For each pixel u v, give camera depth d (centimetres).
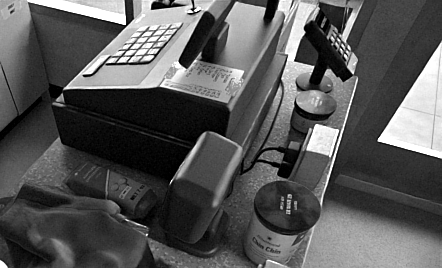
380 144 181.4
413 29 136.1
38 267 52.6
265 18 76.5
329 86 96.7
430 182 185.6
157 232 71.6
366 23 142.7
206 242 67.4
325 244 180.2
